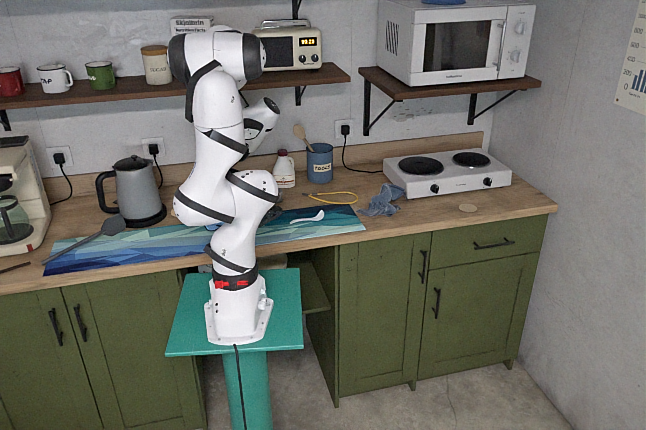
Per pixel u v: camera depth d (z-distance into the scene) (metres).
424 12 1.754
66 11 1.826
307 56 1.956
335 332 2.089
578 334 2.083
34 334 1.733
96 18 1.860
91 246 1.780
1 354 1.736
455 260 2.049
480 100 2.412
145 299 1.780
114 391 1.917
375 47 2.169
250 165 2.250
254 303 1.335
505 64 1.921
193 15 1.936
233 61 1.159
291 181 2.157
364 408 2.295
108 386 1.899
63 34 1.856
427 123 2.397
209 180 1.189
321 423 2.228
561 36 1.955
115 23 1.882
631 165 1.718
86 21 1.856
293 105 2.194
